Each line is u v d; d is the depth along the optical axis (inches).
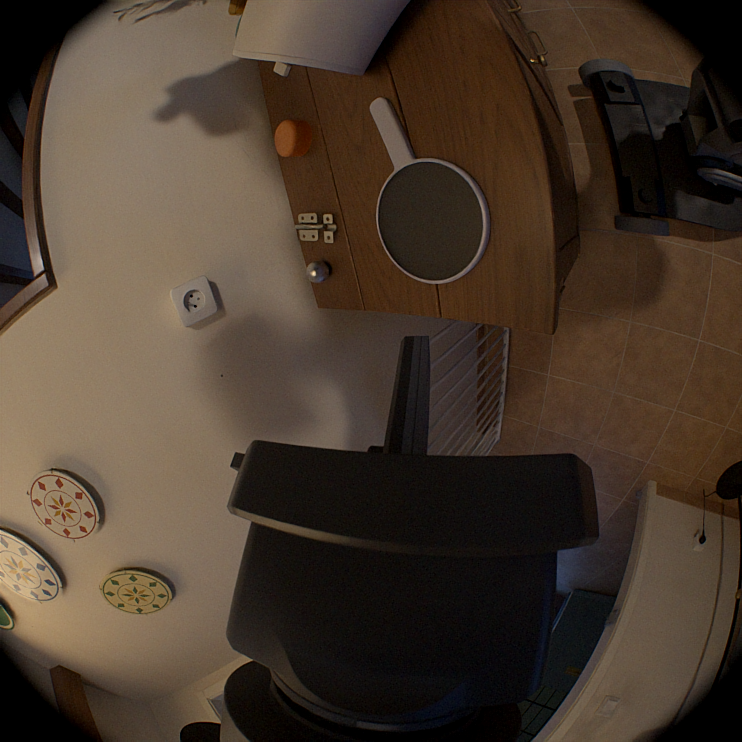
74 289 8.68
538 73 8.54
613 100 8.87
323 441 26.78
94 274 9.54
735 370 13.30
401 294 14.98
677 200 11.06
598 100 10.58
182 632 16.16
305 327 22.36
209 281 15.68
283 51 4.31
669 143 7.55
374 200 12.56
